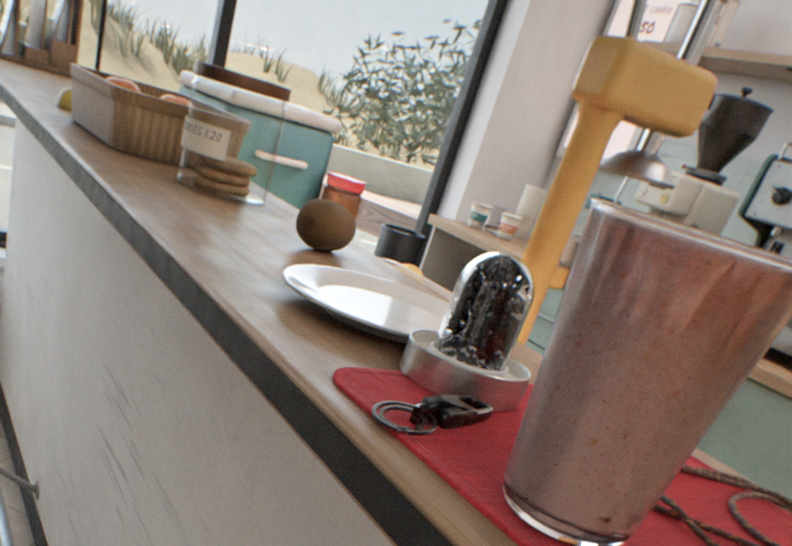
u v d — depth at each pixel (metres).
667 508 0.392
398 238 2.775
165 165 1.040
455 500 0.338
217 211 0.830
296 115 1.564
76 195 1.596
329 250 0.786
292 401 0.431
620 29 2.901
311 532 0.732
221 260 0.629
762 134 2.467
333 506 0.696
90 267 1.493
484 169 3.137
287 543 0.775
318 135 1.604
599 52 0.767
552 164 3.243
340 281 0.630
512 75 2.962
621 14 2.896
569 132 3.118
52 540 1.828
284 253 0.725
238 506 0.881
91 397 1.489
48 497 1.870
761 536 0.384
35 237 2.012
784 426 1.845
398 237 2.773
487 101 3.031
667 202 2.261
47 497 1.881
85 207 1.527
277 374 0.447
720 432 1.987
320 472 0.717
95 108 1.080
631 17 0.810
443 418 0.403
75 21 2.026
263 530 0.824
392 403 0.408
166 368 1.101
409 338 0.475
